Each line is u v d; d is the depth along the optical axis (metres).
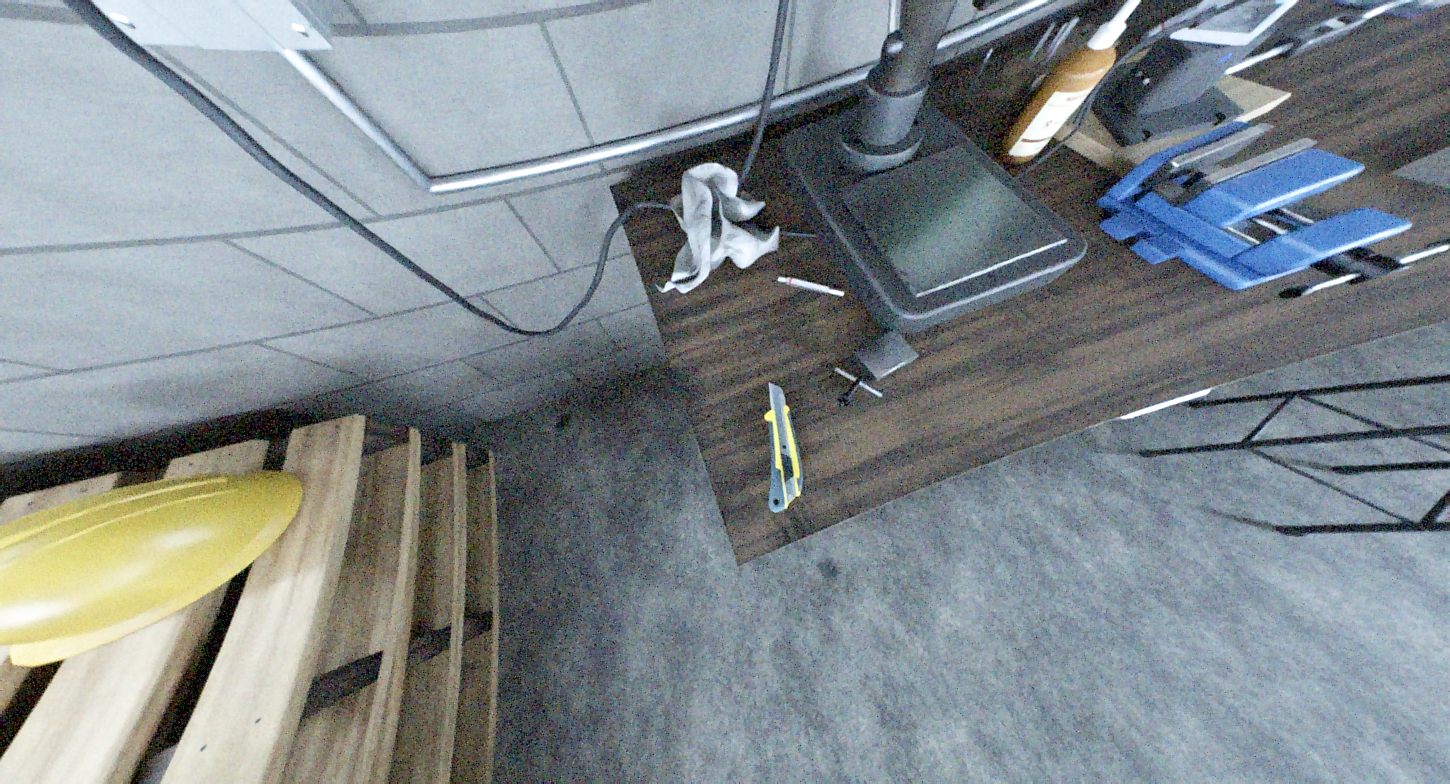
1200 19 0.529
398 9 0.475
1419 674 0.994
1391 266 0.440
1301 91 0.615
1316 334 0.456
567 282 0.876
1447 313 0.460
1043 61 0.620
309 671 0.676
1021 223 0.476
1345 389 1.026
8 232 0.584
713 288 0.531
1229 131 0.504
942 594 1.035
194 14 0.407
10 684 0.709
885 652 0.984
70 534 0.640
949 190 0.510
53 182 0.549
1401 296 0.471
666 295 0.529
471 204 0.658
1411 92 0.592
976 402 0.436
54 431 0.856
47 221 0.579
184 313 0.705
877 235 0.482
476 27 0.497
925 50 0.451
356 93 0.519
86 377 0.771
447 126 0.563
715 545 1.108
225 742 0.639
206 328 0.735
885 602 1.030
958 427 0.423
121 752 0.650
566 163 0.629
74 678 0.691
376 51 0.495
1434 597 1.051
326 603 0.713
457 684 0.894
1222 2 0.557
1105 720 0.938
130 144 0.528
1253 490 1.143
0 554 0.626
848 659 0.980
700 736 0.930
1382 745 0.947
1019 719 0.934
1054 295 0.497
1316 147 0.569
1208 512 1.119
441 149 0.583
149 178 0.555
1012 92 0.651
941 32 0.451
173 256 0.631
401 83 0.519
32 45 0.469
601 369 1.276
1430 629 1.026
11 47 0.469
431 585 0.949
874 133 0.519
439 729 0.836
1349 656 1.001
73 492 0.814
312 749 0.726
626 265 0.894
